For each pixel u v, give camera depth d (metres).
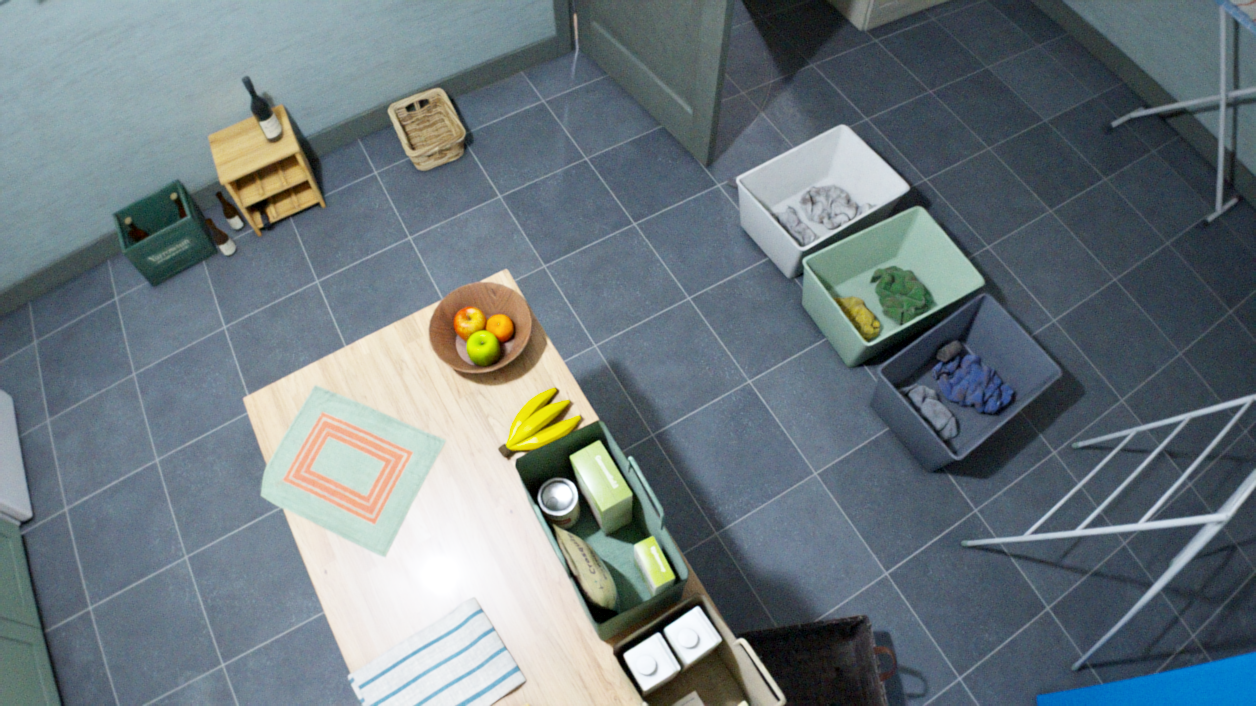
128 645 2.241
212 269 2.914
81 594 2.308
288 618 2.310
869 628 2.146
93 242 2.833
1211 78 3.088
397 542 1.558
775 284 2.906
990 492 2.536
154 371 2.702
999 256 2.989
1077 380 2.737
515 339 1.763
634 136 3.242
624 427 2.632
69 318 2.805
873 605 2.362
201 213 2.985
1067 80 3.497
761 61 3.475
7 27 2.007
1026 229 3.057
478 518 1.585
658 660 1.264
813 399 2.689
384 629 1.475
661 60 2.972
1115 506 2.511
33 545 2.376
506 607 1.502
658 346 2.777
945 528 2.478
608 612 1.499
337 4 2.674
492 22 3.135
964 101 3.393
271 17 2.564
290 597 2.341
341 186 3.107
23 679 1.937
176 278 2.894
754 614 2.349
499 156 3.183
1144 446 2.615
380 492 1.605
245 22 2.520
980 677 2.255
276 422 1.675
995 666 2.270
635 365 2.741
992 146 3.268
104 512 2.444
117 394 2.655
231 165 2.700
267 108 2.622
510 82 3.389
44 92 2.253
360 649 1.455
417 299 2.856
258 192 2.841
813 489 2.538
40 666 2.044
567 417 1.693
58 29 2.122
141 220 2.840
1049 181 3.184
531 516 1.589
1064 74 3.517
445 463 1.639
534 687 1.433
